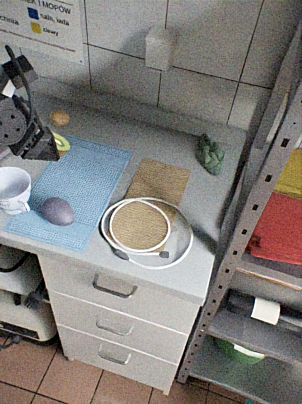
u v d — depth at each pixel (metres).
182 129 1.112
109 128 1.104
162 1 0.906
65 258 0.848
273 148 0.599
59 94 1.154
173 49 0.942
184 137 1.105
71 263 0.858
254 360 1.420
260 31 0.892
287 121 0.559
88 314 1.115
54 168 0.987
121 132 1.097
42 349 1.579
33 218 0.886
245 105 1.033
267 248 0.835
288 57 0.870
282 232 0.839
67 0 0.971
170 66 0.963
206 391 1.532
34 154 0.764
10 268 1.250
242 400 1.526
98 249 0.852
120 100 1.105
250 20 0.881
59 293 1.066
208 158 1.021
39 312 1.419
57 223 0.848
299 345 1.133
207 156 1.022
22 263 1.271
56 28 1.033
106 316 1.088
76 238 0.862
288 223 0.856
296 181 0.962
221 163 1.028
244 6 0.865
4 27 1.080
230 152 1.081
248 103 1.026
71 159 1.011
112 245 0.861
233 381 1.427
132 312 1.018
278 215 0.868
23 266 1.272
